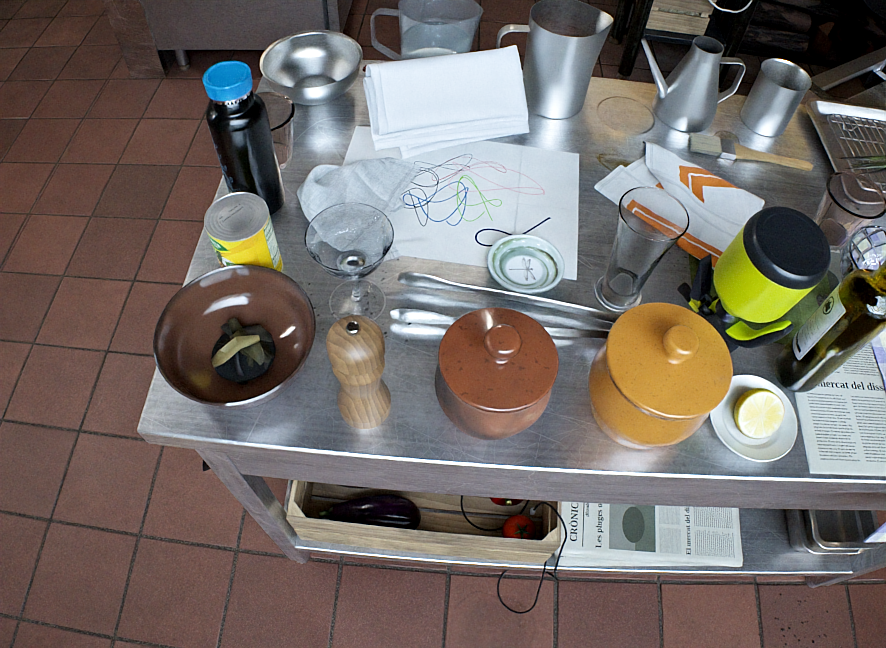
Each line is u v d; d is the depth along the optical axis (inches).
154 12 85.44
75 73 96.76
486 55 34.67
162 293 72.81
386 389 26.74
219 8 84.66
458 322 25.52
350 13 105.00
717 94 36.77
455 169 35.68
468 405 24.00
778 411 26.09
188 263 75.22
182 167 84.18
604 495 32.51
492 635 53.42
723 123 38.73
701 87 35.76
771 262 22.49
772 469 26.24
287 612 54.26
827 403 27.95
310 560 57.01
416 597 55.25
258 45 89.90
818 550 45.83
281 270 31.70
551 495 33.00
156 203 80.54
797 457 26.52
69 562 55.80
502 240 31.80
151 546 57.06
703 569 48.97
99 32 103.32
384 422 27.47
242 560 56.71
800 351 26.19
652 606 54.60
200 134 87.79
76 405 64.81
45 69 97.69
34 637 51.85
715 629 53.28
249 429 27.18
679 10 86.98
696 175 35.38
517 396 23.73
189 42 89.83
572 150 36.80
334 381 28.50
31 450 61.83
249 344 27.84
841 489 26.67
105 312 71.30
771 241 22.93
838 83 57.66
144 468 61.27
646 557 48.49
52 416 64.02
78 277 74.15
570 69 34.98
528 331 25.20
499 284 31.46
